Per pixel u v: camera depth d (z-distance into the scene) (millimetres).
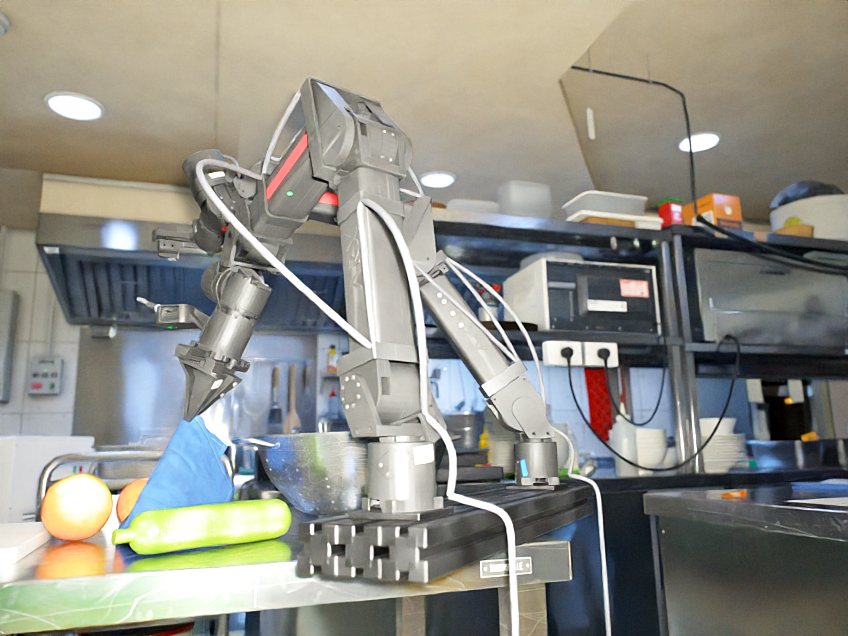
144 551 644
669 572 1273
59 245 3024
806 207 2760
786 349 2441
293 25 2044
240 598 586
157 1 1922
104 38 2085
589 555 2001
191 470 826
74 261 3380
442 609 1830
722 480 2202
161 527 648
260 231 825
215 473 868
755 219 4376
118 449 1909
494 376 933
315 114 695
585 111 2913
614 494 2069
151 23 2019
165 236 1022
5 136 2700
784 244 2546
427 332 2007
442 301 949
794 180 3738
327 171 683
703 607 1181
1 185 3179
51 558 658
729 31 2372
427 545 494
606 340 2203
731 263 2448
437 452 890
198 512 680
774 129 3123
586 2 1971
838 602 931
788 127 3106
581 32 2113
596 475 2249
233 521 704
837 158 3461
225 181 973
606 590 866
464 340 941
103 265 3432
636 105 2872
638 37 2394
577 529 2006
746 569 1092
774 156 3418
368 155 657
